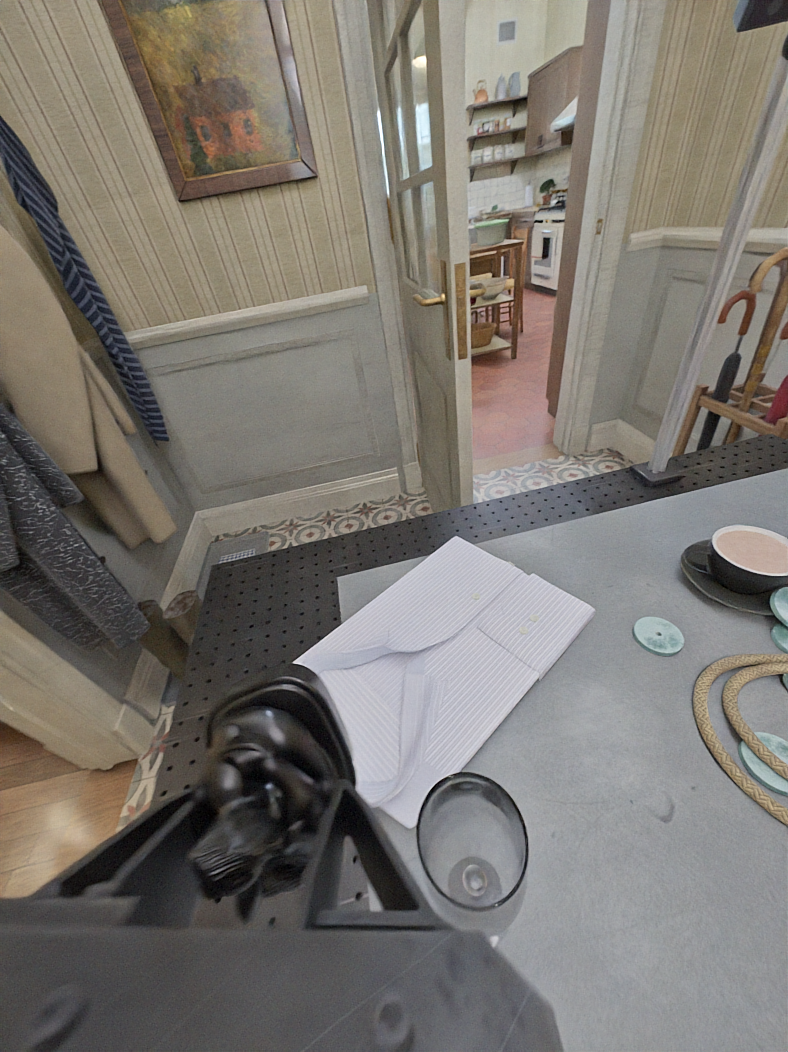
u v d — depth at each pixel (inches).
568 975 11.09
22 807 45.21
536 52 195.70
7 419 31.13
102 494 48.09
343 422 71.85
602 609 20.11
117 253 51.73
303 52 44.00
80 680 40.79
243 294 57.01
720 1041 9.93
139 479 48.06
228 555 74.86
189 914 3.96
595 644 18.68
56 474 34.44
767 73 44.41
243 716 4.70
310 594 23.88
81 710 40.62
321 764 4.91
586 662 18.07
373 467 78.87
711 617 18.90
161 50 41.77
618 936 11.52
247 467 73.96
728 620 18.66
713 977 10.71
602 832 13.37
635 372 74.79
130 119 44.77
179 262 53.45
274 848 3.64
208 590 25.44
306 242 54.58
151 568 58.67
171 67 42.61
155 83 43.10
